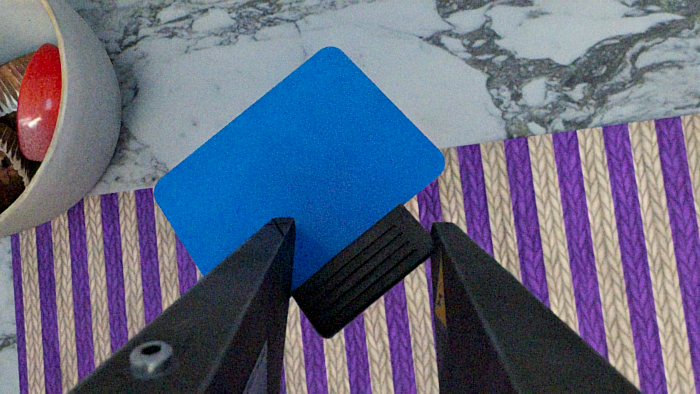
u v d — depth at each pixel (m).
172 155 0.346
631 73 0.289
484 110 0.305
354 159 0.168
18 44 0.342
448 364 0.125
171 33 0.351
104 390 0.070
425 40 0.314
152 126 0.350
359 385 0.309
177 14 0.350
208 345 0.082
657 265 0.279
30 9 0.321
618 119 0.290
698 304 0.274
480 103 0.306
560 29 0.299
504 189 0.298
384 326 0.308
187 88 0.346
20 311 0.361
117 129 0.307
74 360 0.350
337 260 0.153
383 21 0.321
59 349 0.353
